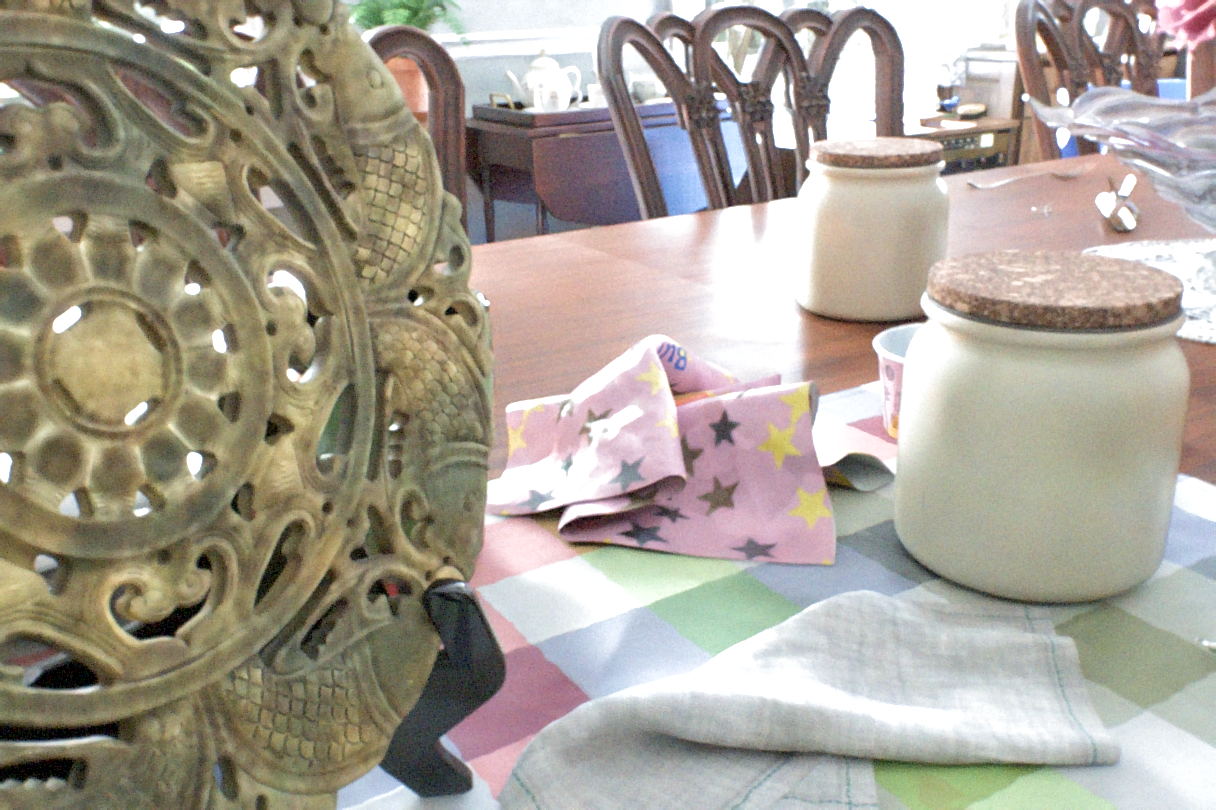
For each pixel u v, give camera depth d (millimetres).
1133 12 1928
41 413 264
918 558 512
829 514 547
